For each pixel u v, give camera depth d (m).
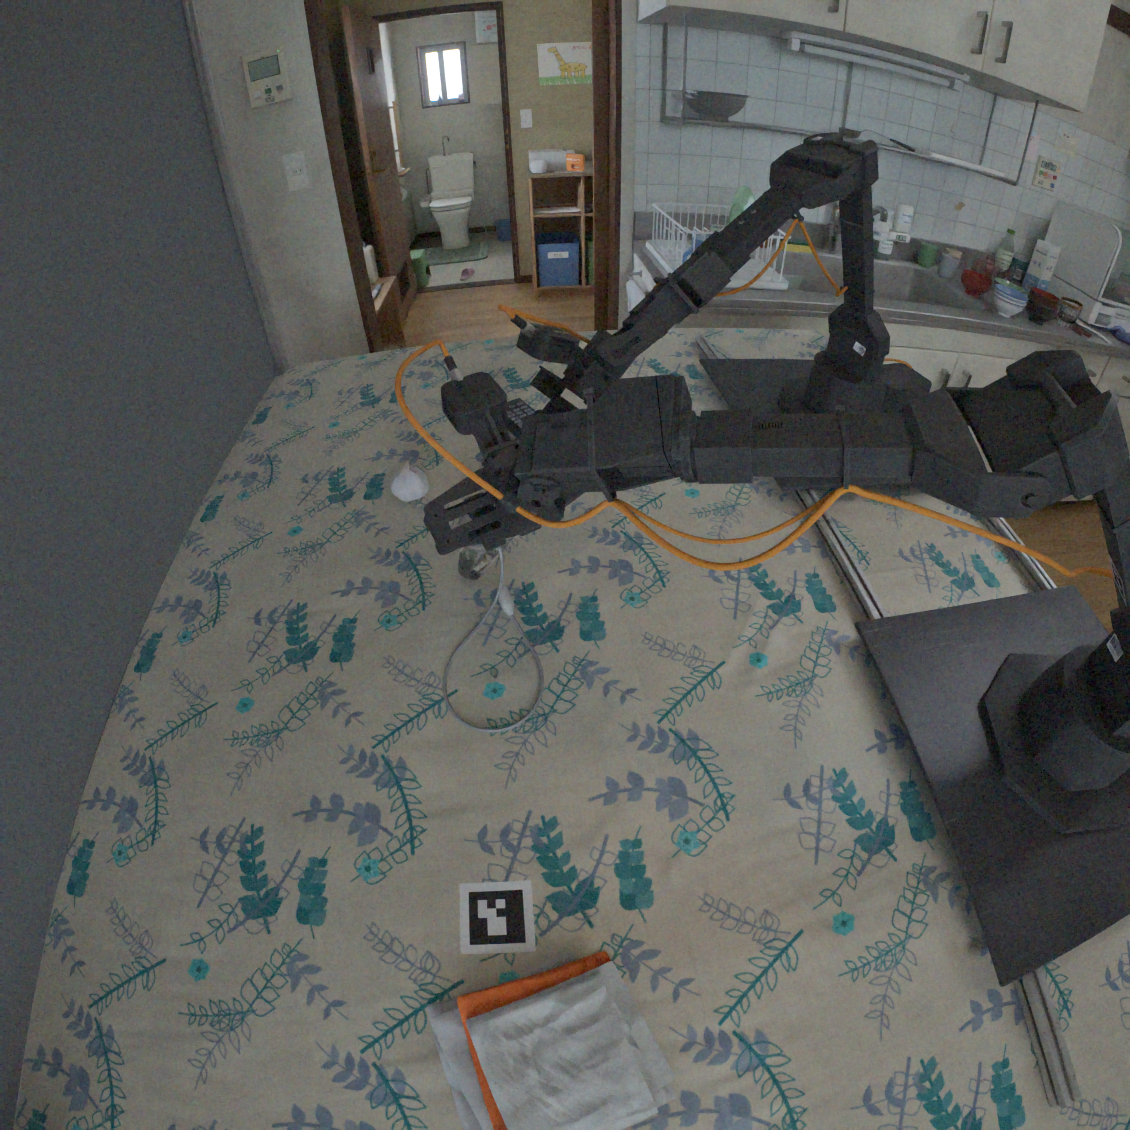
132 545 0.587
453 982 0.352
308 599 0.623
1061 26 0.738
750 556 0.648
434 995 0.345
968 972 0.316
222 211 0.778
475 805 0.455
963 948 0.330
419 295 3.584
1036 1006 0.269
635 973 0.355
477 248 4.390
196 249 0.711
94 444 0.515
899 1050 0.286
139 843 0.412
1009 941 0.306
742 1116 0.271
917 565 0.628
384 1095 0.288
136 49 0.452
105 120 0.439
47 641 0.427
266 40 1.024
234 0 0.916
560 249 3.176
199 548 0.693
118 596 0.553
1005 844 0.363
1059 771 0.380
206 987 0.331
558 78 2.631
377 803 0.456
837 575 0.622
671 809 0.447
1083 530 1.799
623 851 0.424
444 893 0.402
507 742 0.497
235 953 0.354
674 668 0.546
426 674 0.550
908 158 1.362
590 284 3.364
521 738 0.500
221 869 0.404
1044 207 1.415
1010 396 0.261
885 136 1.189
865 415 0.305
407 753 0.490
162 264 0.625
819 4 0.829
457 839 0.434
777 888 0.392
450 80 3.808
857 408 0.756
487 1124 0.269
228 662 0.561
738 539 0.341
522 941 0.375
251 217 1.408
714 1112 0.276
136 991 0.317
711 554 0.652
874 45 0.952
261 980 0.341
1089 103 1.087
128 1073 0.267
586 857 0.422
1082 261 1.292
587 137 2.924
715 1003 0.334
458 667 0.555
